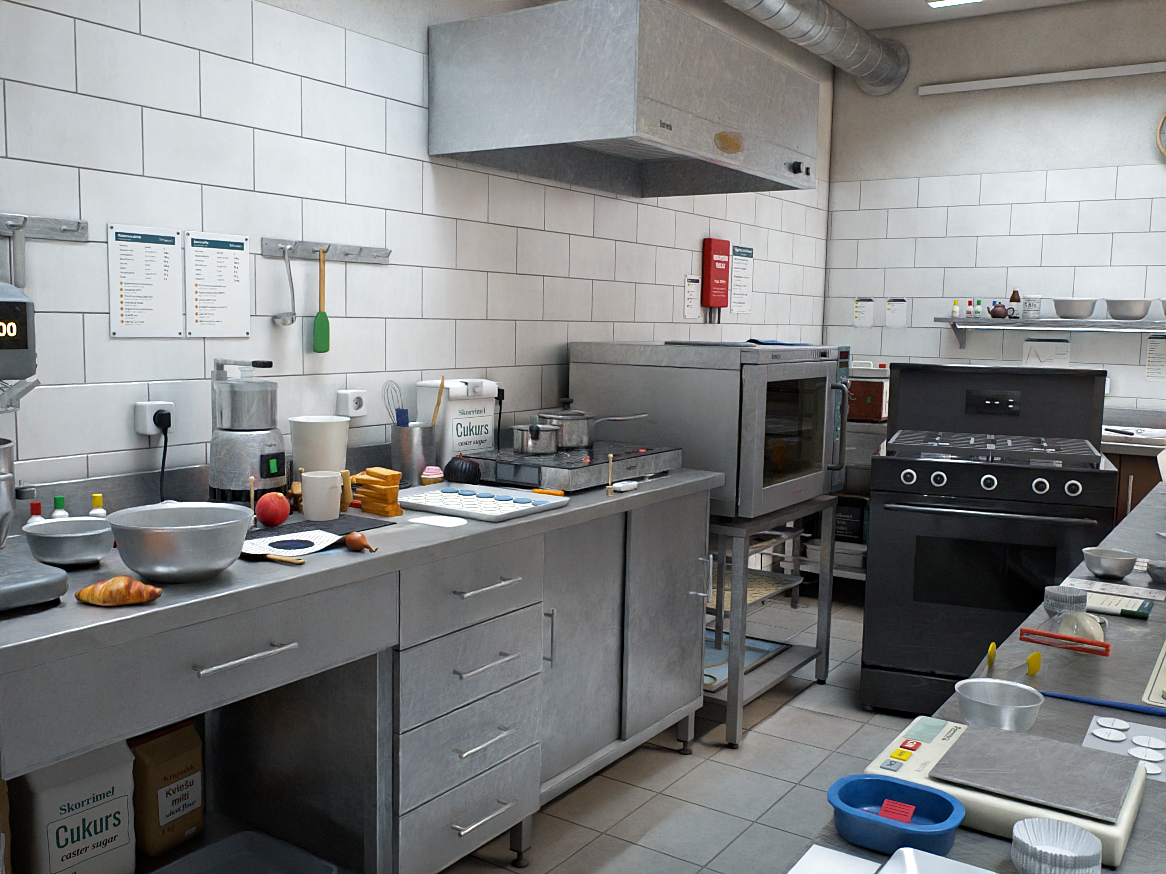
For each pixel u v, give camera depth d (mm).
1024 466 3488
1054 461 3581
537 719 2585
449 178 3169
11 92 2094
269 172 2624
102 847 2155
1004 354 5210
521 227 3478
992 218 5193
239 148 2546
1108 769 1019
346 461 2888
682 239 4370
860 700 3762
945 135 5290
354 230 2871
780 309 5237
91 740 1608
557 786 2718
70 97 2194
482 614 2374
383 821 2217
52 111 2165
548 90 2833
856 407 5030
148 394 2397
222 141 2505
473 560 2333
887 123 5445
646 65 2710
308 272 2751
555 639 2626
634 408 3524
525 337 3539
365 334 2935
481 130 2968
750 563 5175
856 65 5031
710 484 3192
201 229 2476
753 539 3840
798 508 3714
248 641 1839
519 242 3473
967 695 1258
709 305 4525
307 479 2352
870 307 5563
